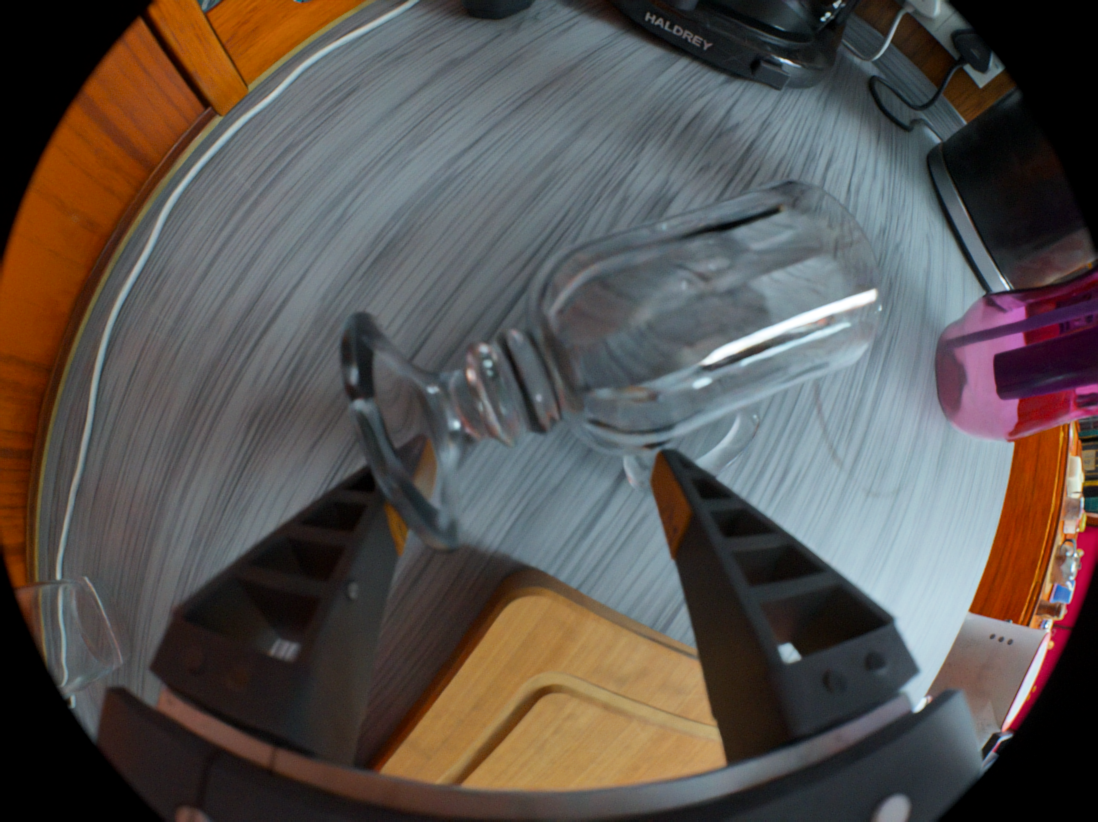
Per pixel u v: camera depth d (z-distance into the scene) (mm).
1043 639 98
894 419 153
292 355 132
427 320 138
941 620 147
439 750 100
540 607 110
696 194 154
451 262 141
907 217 173
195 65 90
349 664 52
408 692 122
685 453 141
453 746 101
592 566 134
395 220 141
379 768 97
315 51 149
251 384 129
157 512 117
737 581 60
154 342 125
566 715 106
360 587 61
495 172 147
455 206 143
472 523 132
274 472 127
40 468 97
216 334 129
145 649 105
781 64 144
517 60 156
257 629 56
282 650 118
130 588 109
